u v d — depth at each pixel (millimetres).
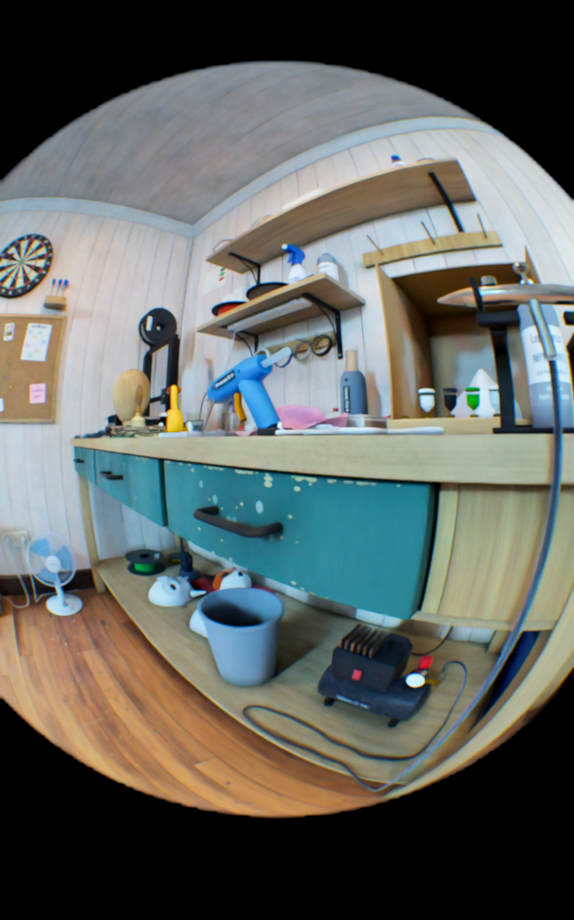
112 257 1295
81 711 367
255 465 286
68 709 342
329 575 243
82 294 1205
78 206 994
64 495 1194
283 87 412
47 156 373
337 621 888
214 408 1442
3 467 932
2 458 929
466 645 581
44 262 948
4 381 917
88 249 1165
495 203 481
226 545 341
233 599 713
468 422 332
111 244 1269
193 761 318
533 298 94
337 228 912
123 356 1438
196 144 819
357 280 903
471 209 559
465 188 493
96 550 1228
